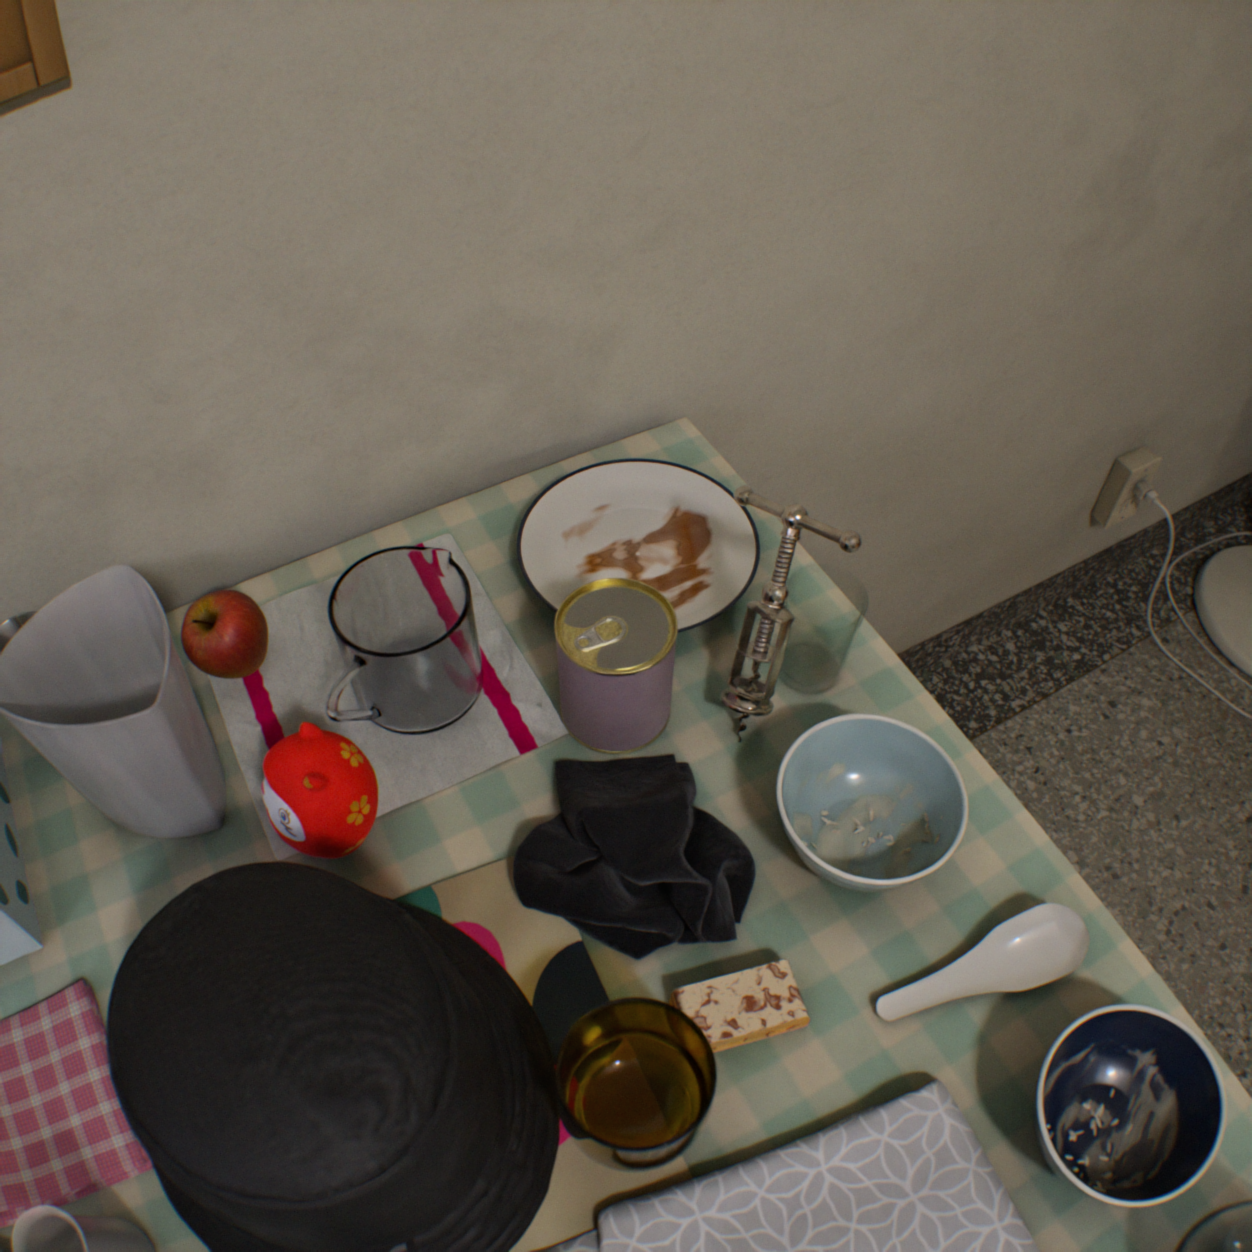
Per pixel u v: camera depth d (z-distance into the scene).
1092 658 1.676
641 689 0.633
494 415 0.818
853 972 0.594
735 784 0.672
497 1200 0.487
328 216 0.621
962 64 0.769
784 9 0.659
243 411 0.695
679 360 0.876
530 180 0.675
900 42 0.725
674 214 0.757
